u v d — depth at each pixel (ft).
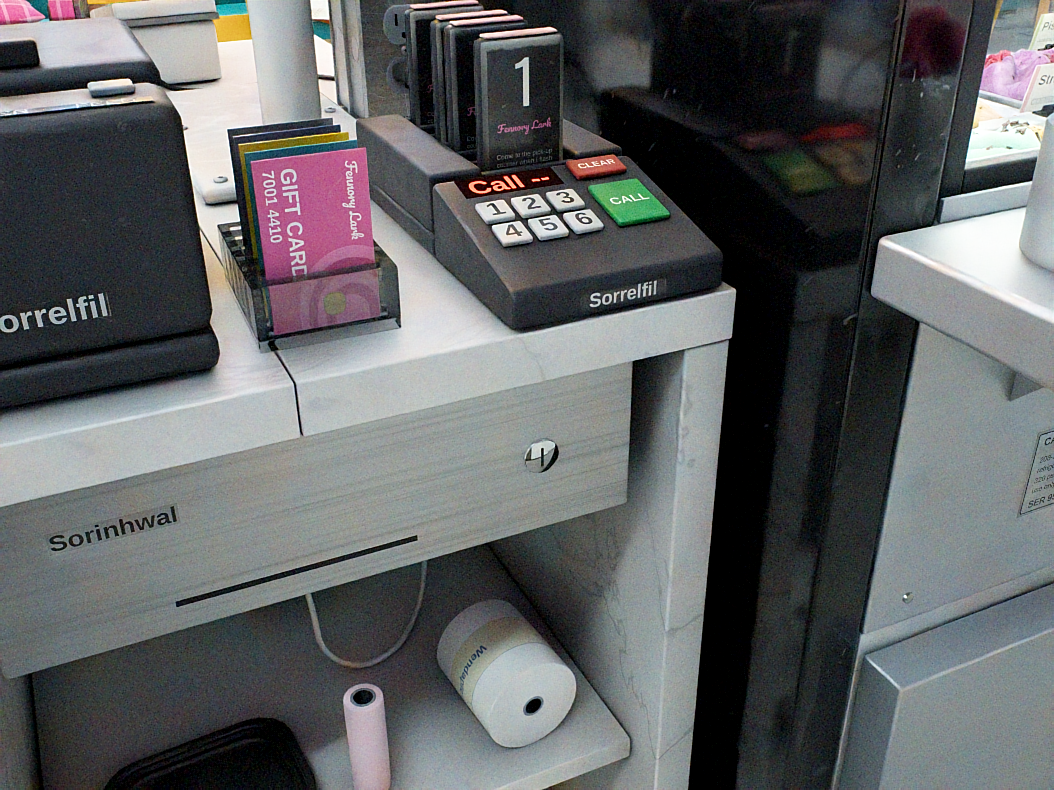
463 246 1.887
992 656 2.187
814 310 1.843
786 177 1.835
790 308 1.903
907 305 1.656
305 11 2.346
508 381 1.796
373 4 2.720
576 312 1.794
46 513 1.623
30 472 1.514
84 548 1.675
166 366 1.606
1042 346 1.442
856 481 1.935
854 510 1.969
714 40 1.937
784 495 2.044
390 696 2.665
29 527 1.621
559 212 1.920
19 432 1.509
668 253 1.859
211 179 2.396
